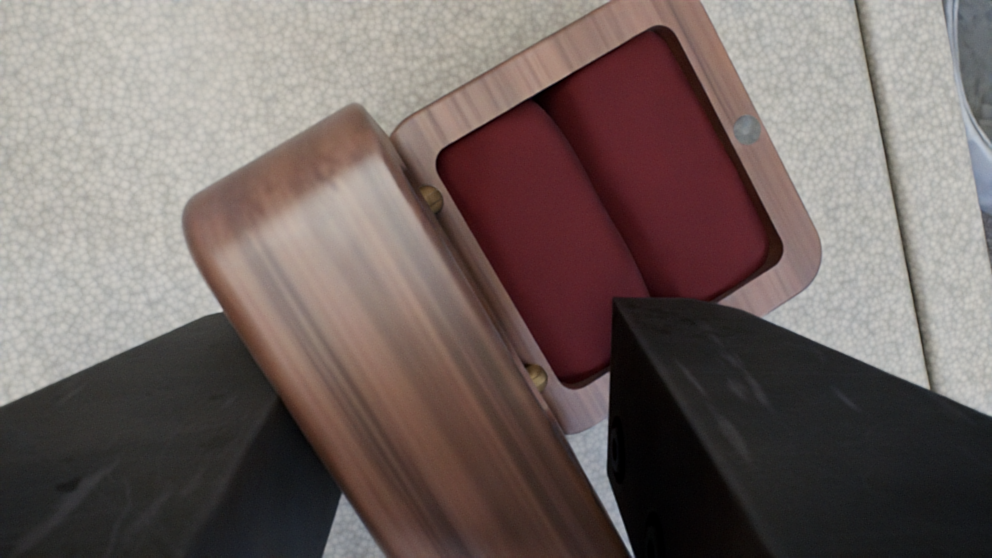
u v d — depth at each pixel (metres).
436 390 0.071
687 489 0.066
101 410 0.068
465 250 0.127
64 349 0.145
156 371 0.077
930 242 0.175
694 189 0.133
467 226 0.126
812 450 0.060
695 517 0.064
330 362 0.069
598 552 0.074
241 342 0.085
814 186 0.169
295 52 0.148
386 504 0.072
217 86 0.146
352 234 0.068
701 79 0.131
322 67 0.149
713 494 0.059
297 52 0.148
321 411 0.070
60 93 0.142
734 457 0.059
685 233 0.133
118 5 0.142
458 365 0.071
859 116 0.170
